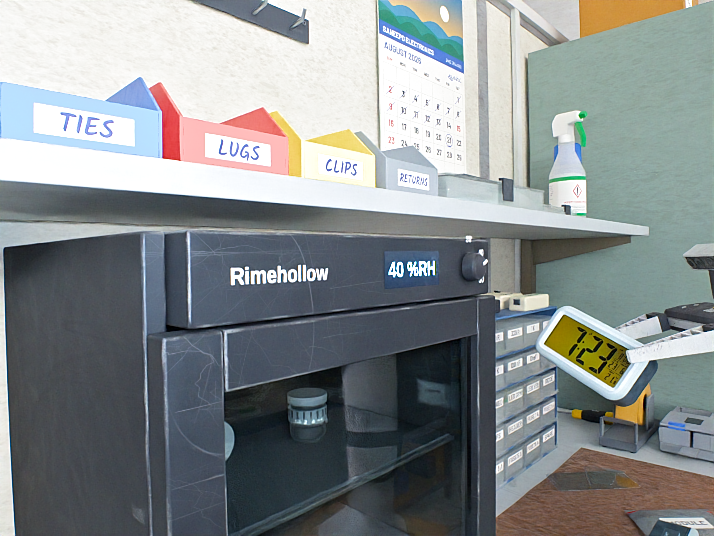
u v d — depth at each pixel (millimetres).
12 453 425
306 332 270
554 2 3468
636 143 1207
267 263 251
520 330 910
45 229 545
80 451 293
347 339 293
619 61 1229
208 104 691
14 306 403
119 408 247
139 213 438
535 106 1383
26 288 373
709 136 1101
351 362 296
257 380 247
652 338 1191
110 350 254
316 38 837
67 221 510
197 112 679
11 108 283
